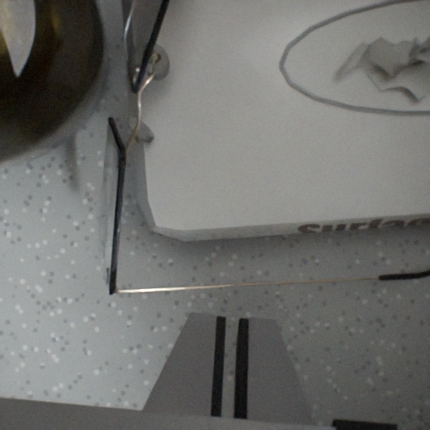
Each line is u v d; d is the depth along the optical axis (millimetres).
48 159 371
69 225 372
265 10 313
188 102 315
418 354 374
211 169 316
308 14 313
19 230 373
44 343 375
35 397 376
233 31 313
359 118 315
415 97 314
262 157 316
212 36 314
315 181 316
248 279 373
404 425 376
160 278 373
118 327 374
